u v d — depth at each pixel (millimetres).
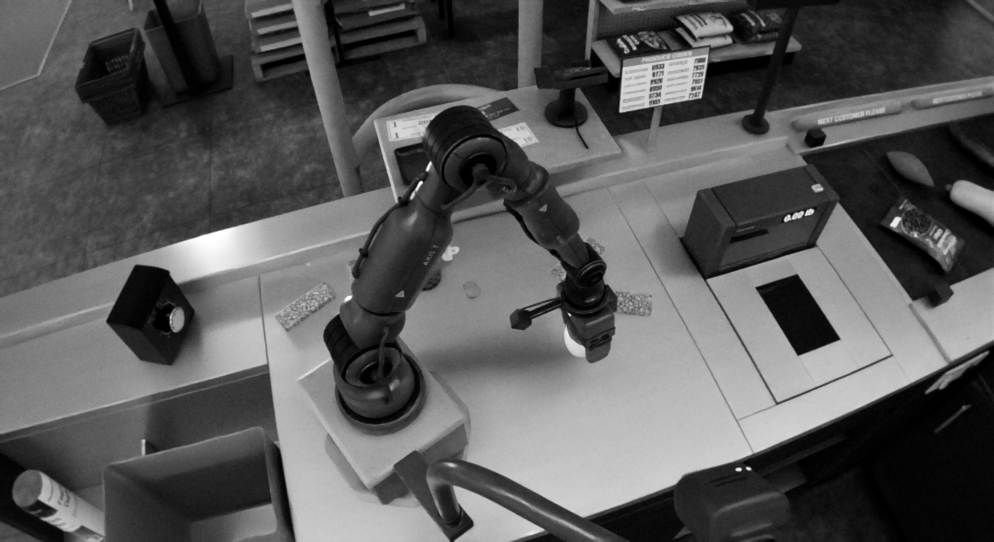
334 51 3214
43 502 950
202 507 1199
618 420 1061
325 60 1768
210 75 3029
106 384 1093
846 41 3343
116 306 1024
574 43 3223
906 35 3444
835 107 1591
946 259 1239
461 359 1134
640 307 1180
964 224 1332
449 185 619
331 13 2861
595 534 523
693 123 1467
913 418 1477
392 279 678
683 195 1372
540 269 1252
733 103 2933
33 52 3472
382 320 721
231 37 3363
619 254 1274
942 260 1237
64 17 3732
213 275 1209
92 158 2773
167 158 2743
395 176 1184
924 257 1270
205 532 1236
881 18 3552
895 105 1582
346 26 3044
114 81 2703
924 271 1247
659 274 1244
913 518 1554
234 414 1229
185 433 1228
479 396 1090
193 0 2868
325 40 1725
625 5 2654
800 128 1523
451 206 639
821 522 1752
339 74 3083
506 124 1270
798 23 3434
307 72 3088
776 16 2965
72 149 2825
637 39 2889
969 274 1241
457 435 913
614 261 1263
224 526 1247
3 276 2336
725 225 1122
